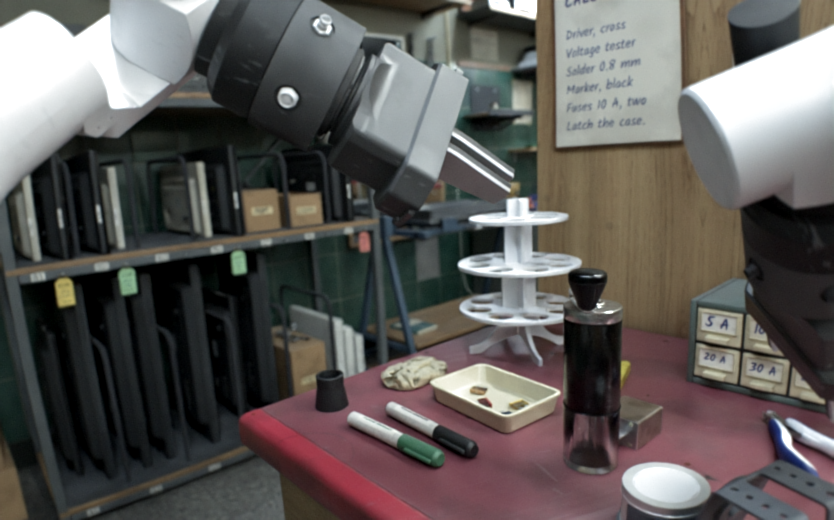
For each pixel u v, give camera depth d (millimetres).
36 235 1703
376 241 2489
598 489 473
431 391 696
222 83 323
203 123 2514
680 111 282
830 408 370
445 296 3690
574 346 482
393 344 2752
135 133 2325
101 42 342
